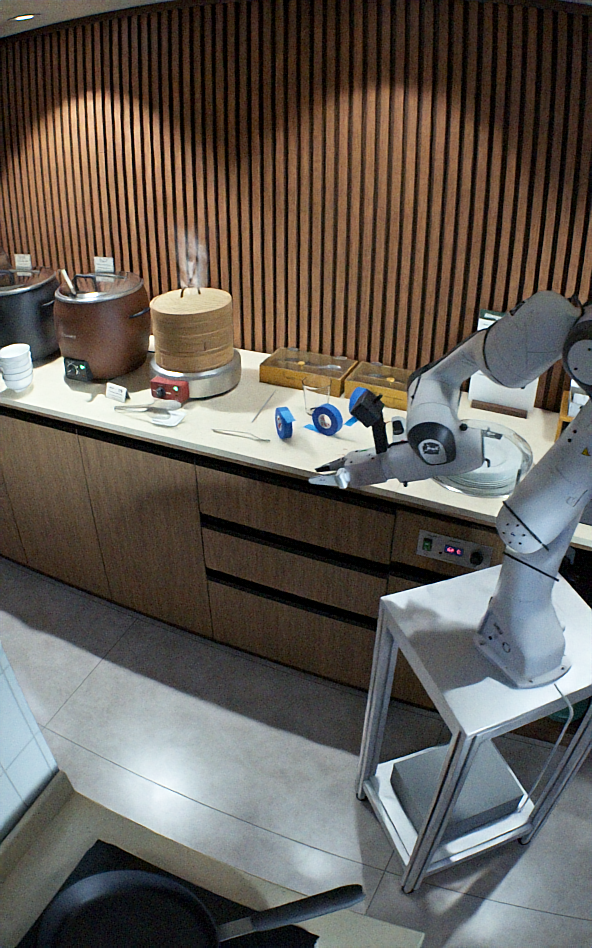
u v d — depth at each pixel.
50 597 2.603
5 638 2.400
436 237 1.938
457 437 1.207
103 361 2.154
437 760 1.725
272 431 1.945
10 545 2.665
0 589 2.628
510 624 1.229
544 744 2.017
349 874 1.665
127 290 2.091
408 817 1.675
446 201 1.877
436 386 1.228
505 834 1.615
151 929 0.731
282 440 1.903
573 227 1.754
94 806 0.960
